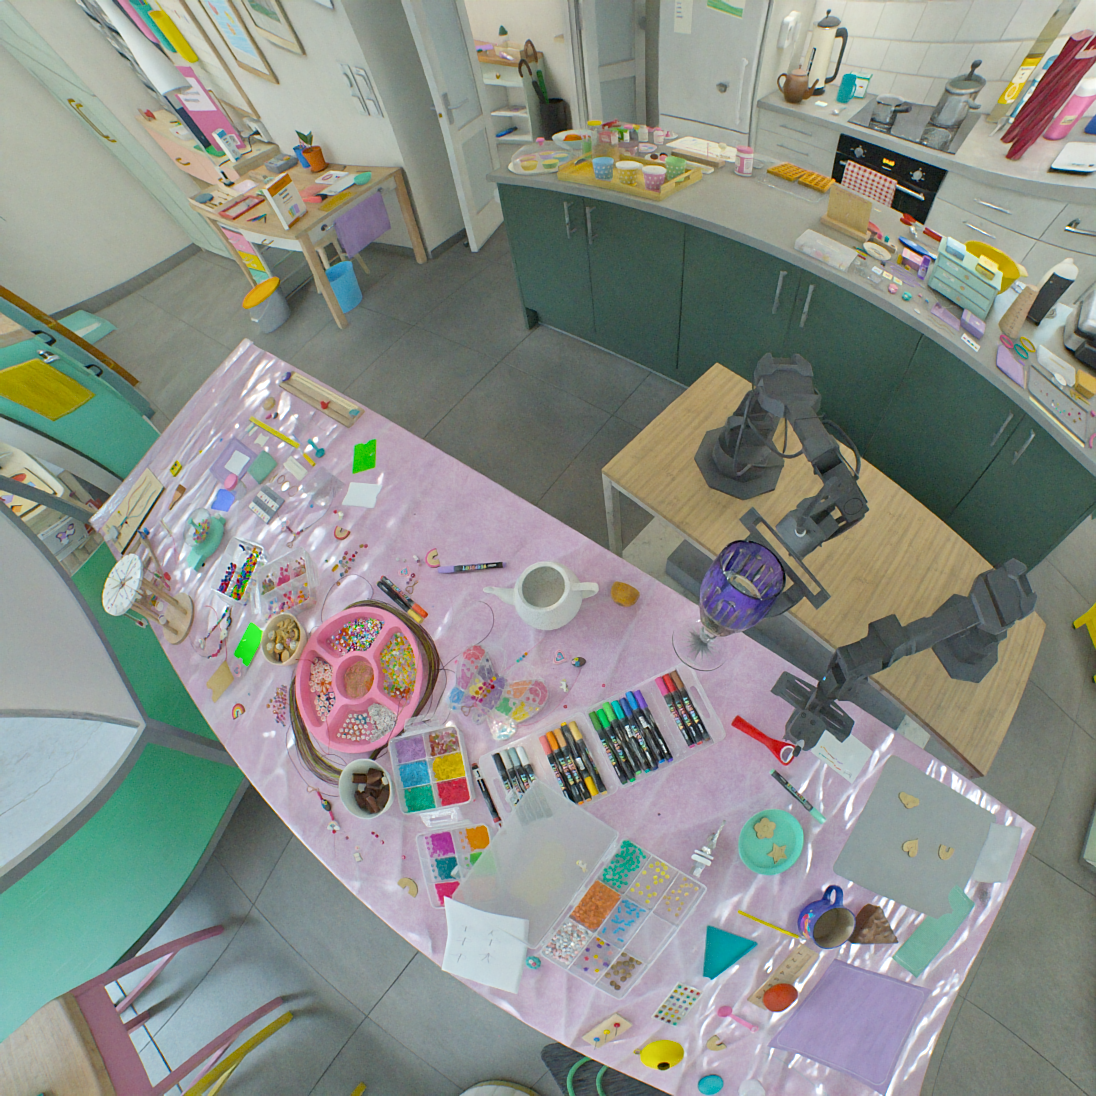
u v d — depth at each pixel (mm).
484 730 996
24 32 2213
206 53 1994
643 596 1081
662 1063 744
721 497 1265
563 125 3144
